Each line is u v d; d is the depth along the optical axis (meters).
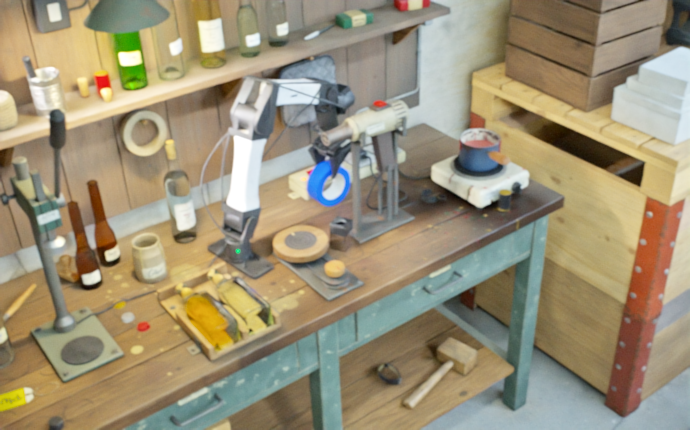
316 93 2.089
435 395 2.597
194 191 2.330
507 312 3.083
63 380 1.757
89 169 2.058
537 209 2.292
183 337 1.876
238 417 2.541
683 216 2.386
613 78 2.485
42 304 1.991
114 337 1.882
